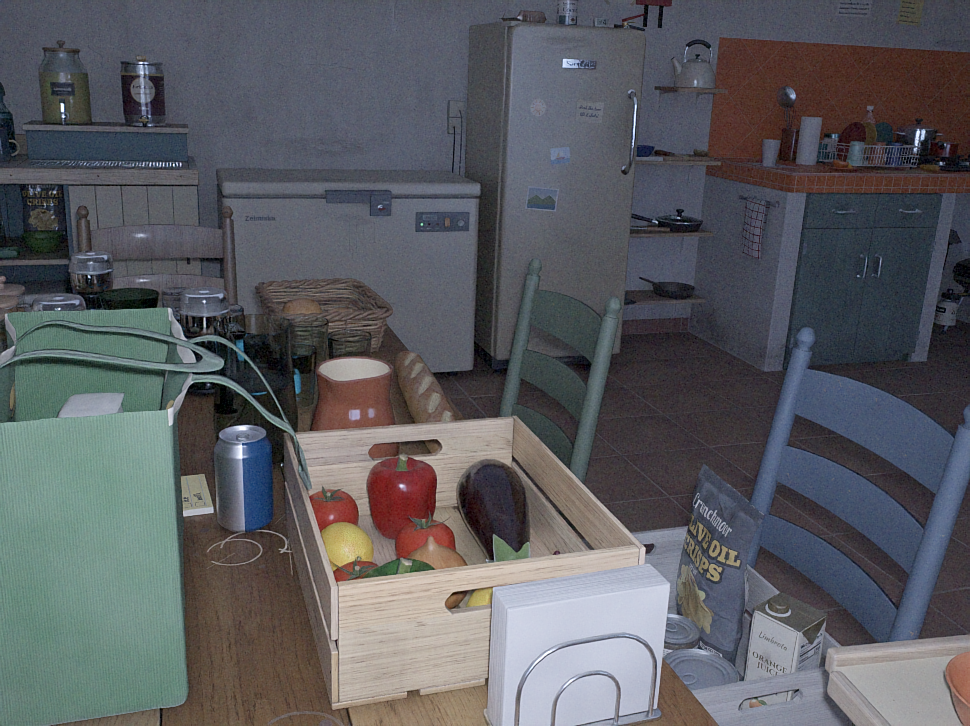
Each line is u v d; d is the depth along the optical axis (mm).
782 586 2557
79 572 751
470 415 3735
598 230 4099
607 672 791
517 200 3944
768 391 4186
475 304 4078
